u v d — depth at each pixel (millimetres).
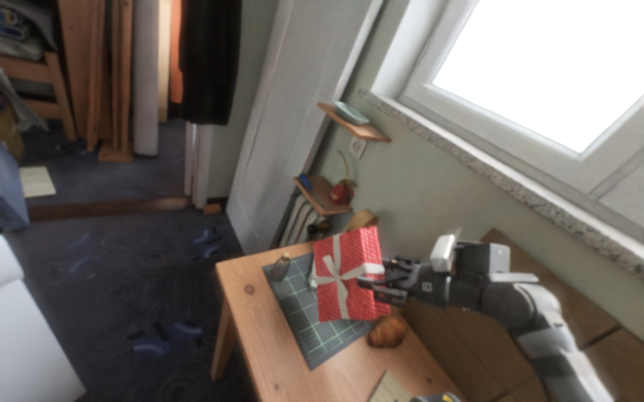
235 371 1064
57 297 1026
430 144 714
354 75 921
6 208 1074
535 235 545
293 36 1091
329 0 907
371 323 670
